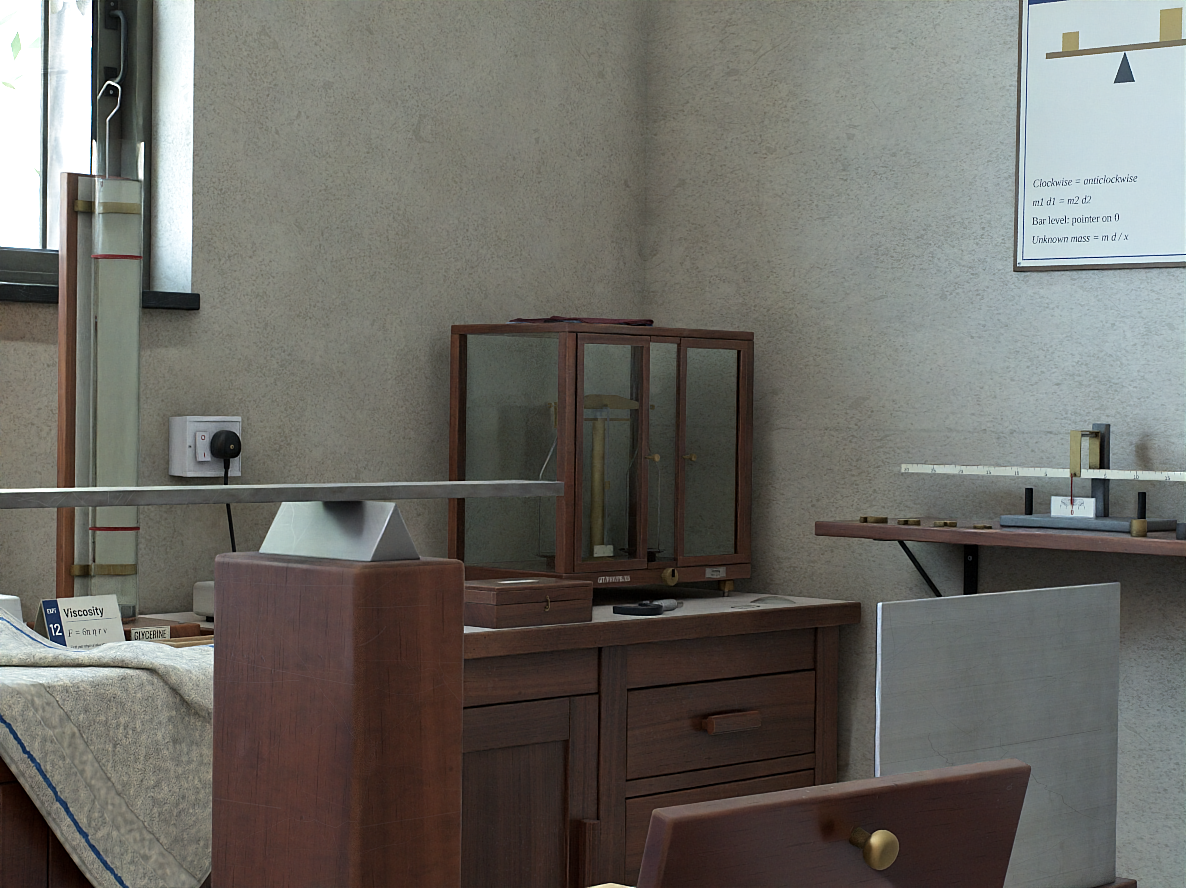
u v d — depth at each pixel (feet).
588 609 11.157
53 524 10.898
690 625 11.608
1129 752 11.560
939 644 5.223
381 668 2.621
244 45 11.630
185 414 11.421
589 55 13.383
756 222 13.173
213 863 2.774
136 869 8.652
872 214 12.622
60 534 10.088
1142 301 11.505
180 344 11.391
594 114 13.422
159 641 9.528
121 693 8.590
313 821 2.648
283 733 2.684
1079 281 11.747
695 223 13.482
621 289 13.612
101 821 8.543
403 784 2.648
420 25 12.459
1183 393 11.353
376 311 12.281
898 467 12.509
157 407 11.302
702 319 13.448
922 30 12.396
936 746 5.223
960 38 12.232
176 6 11.503
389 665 2.629
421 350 12.512
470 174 12.740
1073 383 11.773
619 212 13.587
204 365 11.496
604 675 11.294
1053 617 5.564
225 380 11.589
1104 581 11.654
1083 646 5.665
